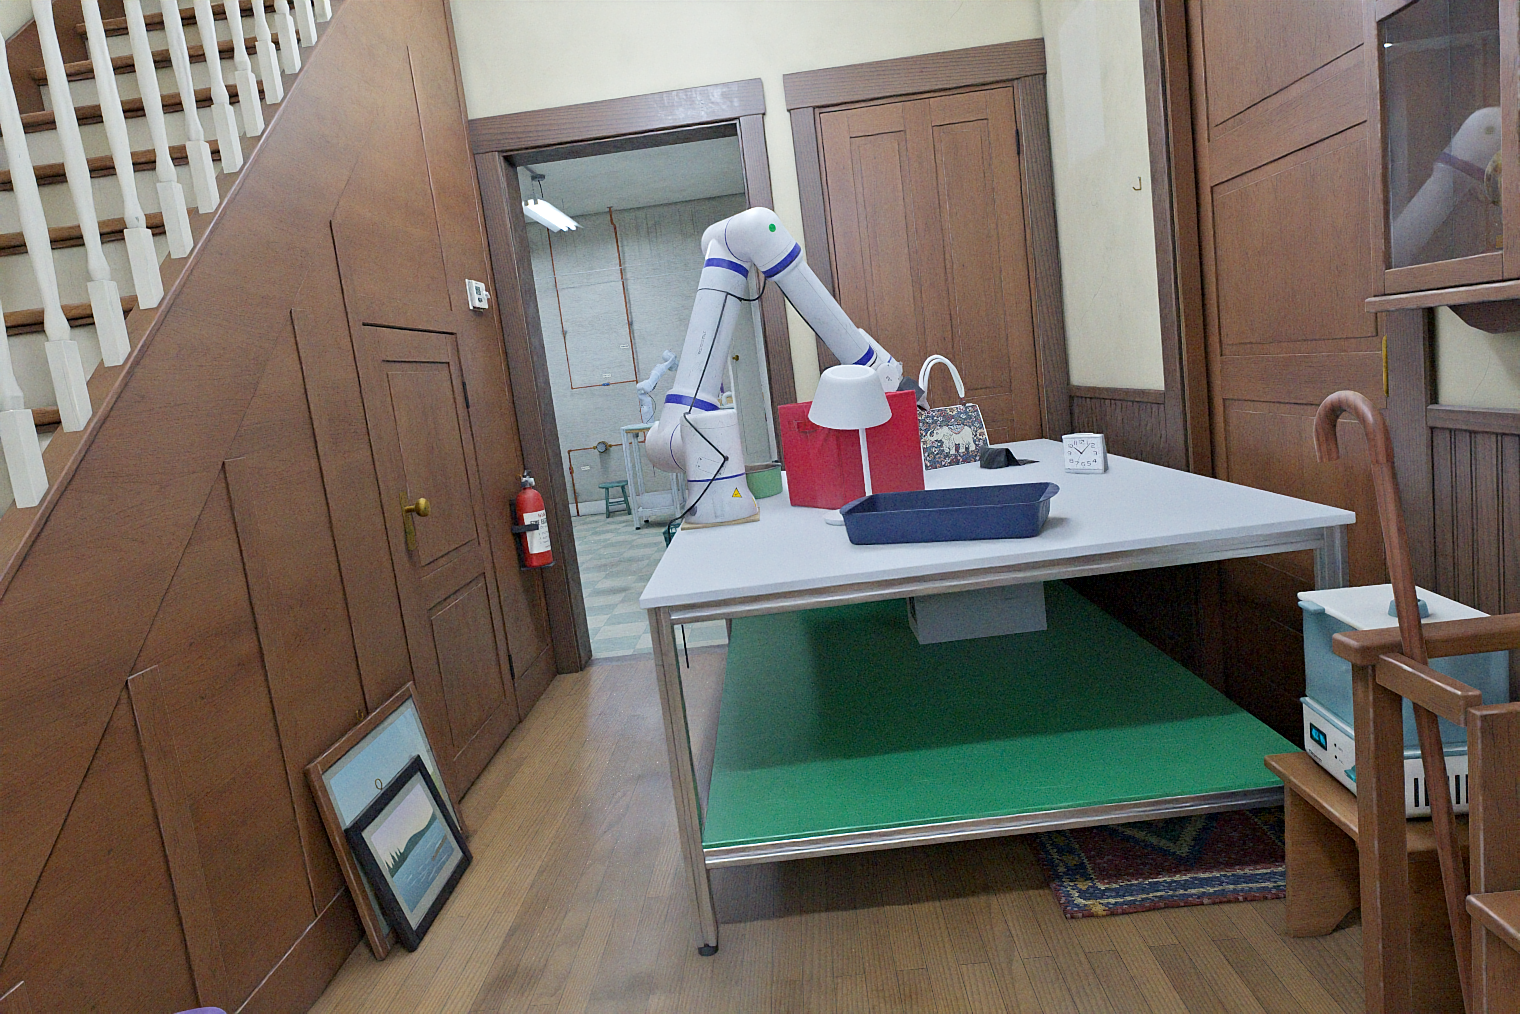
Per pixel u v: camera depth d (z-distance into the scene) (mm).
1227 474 2534
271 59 2135
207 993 1547
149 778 1477
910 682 2544
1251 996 1543
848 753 2135
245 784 1723
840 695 2513
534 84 3529
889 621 3156
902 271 3588
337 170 2390
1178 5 2429
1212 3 2309
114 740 1419
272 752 1819
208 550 1698
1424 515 1631
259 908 1720
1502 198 1225
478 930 2031
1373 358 1844
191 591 1638
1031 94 3461
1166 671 2386
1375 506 1900
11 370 1318
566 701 3487
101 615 1416
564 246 8503
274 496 1933
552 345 8633
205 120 2435
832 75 3472
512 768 2911
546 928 2005
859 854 2143
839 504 2431
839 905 1951
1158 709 2158
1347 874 1651
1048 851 2039
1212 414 2573
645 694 3451
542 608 3740
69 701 1336
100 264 1515
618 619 4637
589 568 6098
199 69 2644
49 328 1409
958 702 2357
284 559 1942
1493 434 1457
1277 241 2145
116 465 1485
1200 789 1774
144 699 1484
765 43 3482
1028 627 2851
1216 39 2311
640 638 4233
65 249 2026
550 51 3511
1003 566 1720
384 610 2368
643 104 3508
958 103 3493
